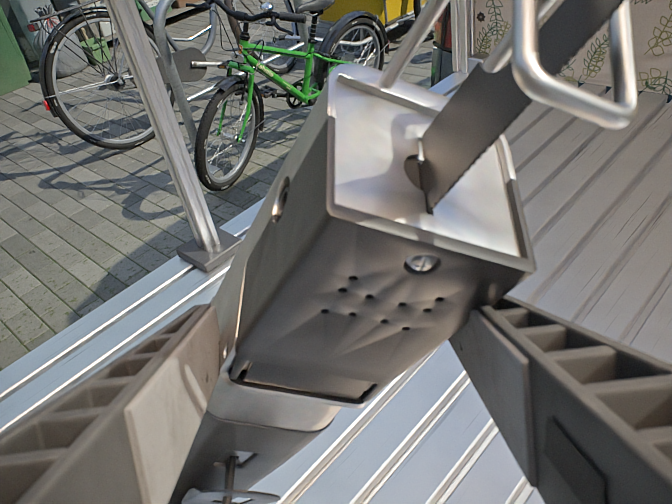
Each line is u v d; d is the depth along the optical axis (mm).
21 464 63
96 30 4738
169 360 96
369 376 127
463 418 466
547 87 64
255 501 160
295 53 2637
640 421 64
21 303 2243
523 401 78
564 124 820
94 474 66
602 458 57
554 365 71
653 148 733
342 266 92
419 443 455
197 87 3852
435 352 525
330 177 86
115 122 3580
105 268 2343
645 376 70
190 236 2429
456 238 91
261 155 2916
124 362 97
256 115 2703
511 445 87
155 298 652
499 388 90
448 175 90
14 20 4802
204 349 118
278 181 116
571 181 704
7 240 2642
